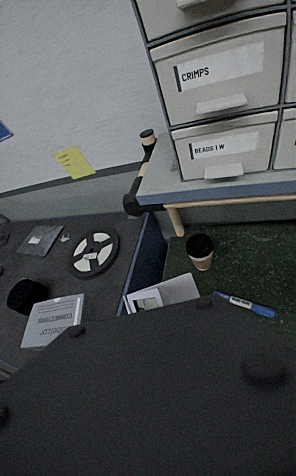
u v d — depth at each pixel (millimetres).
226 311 51
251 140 172
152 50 129
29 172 551
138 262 476
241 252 476
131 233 519
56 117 386
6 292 547
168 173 259
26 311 429
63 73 309
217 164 203
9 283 568
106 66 290
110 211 640
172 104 161
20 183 605
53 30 254
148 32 121
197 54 127
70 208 673
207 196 224
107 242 507
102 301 419
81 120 383
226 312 51
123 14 228
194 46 122
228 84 139
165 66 138
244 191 206
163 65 137
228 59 125
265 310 366
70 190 587
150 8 108
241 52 119
